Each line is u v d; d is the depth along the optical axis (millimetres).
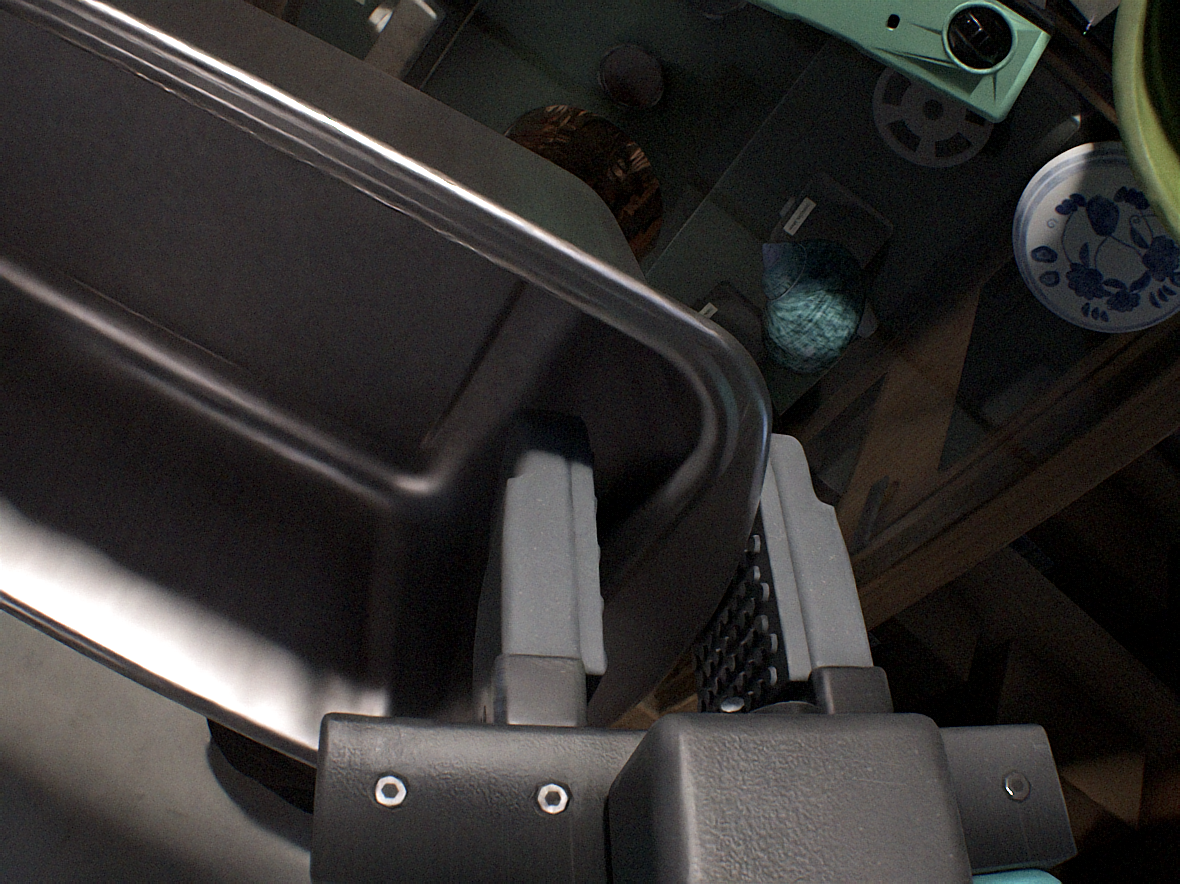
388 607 223
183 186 194
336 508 232
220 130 185
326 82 146
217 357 223
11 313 214
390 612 223
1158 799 998
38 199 199
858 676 127
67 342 218
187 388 226
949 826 86
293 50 151
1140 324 301
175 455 218
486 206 116
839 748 89
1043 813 113
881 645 984
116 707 804
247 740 638
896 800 87
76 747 766
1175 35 230
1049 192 290
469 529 227
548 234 118
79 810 737
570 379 201
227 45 137
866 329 366
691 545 145
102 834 737
